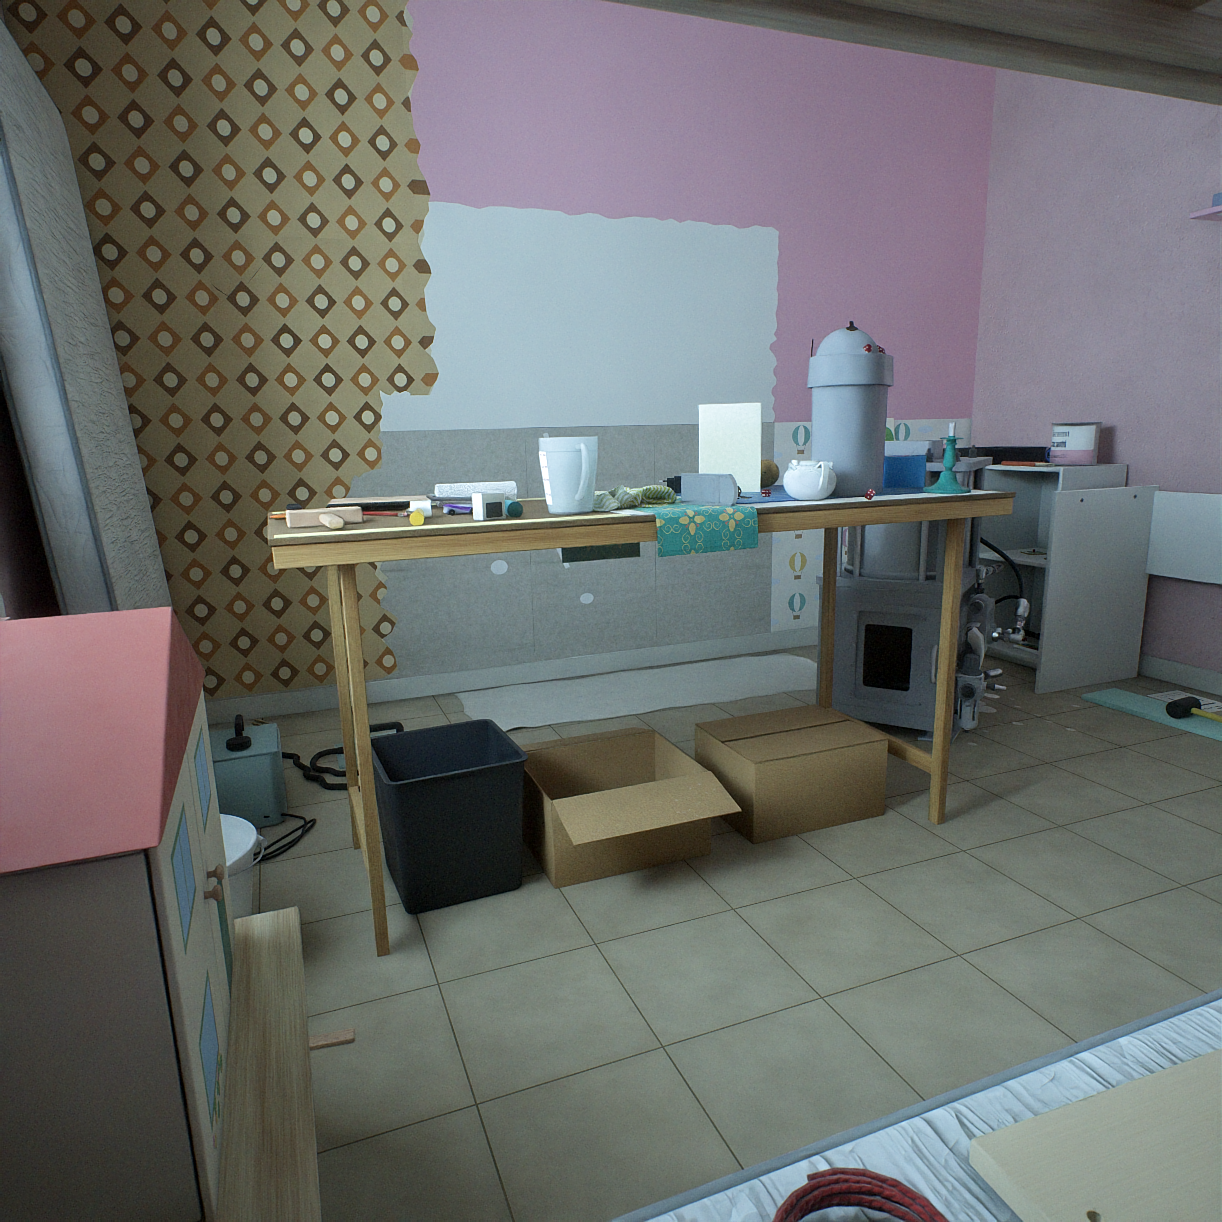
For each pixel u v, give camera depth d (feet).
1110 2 1.752
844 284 11.480
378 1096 4.090
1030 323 11.593
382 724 8.552
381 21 8.853
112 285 8.440
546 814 5.912
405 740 6.263
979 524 8.951
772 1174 2.020
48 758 2.110
